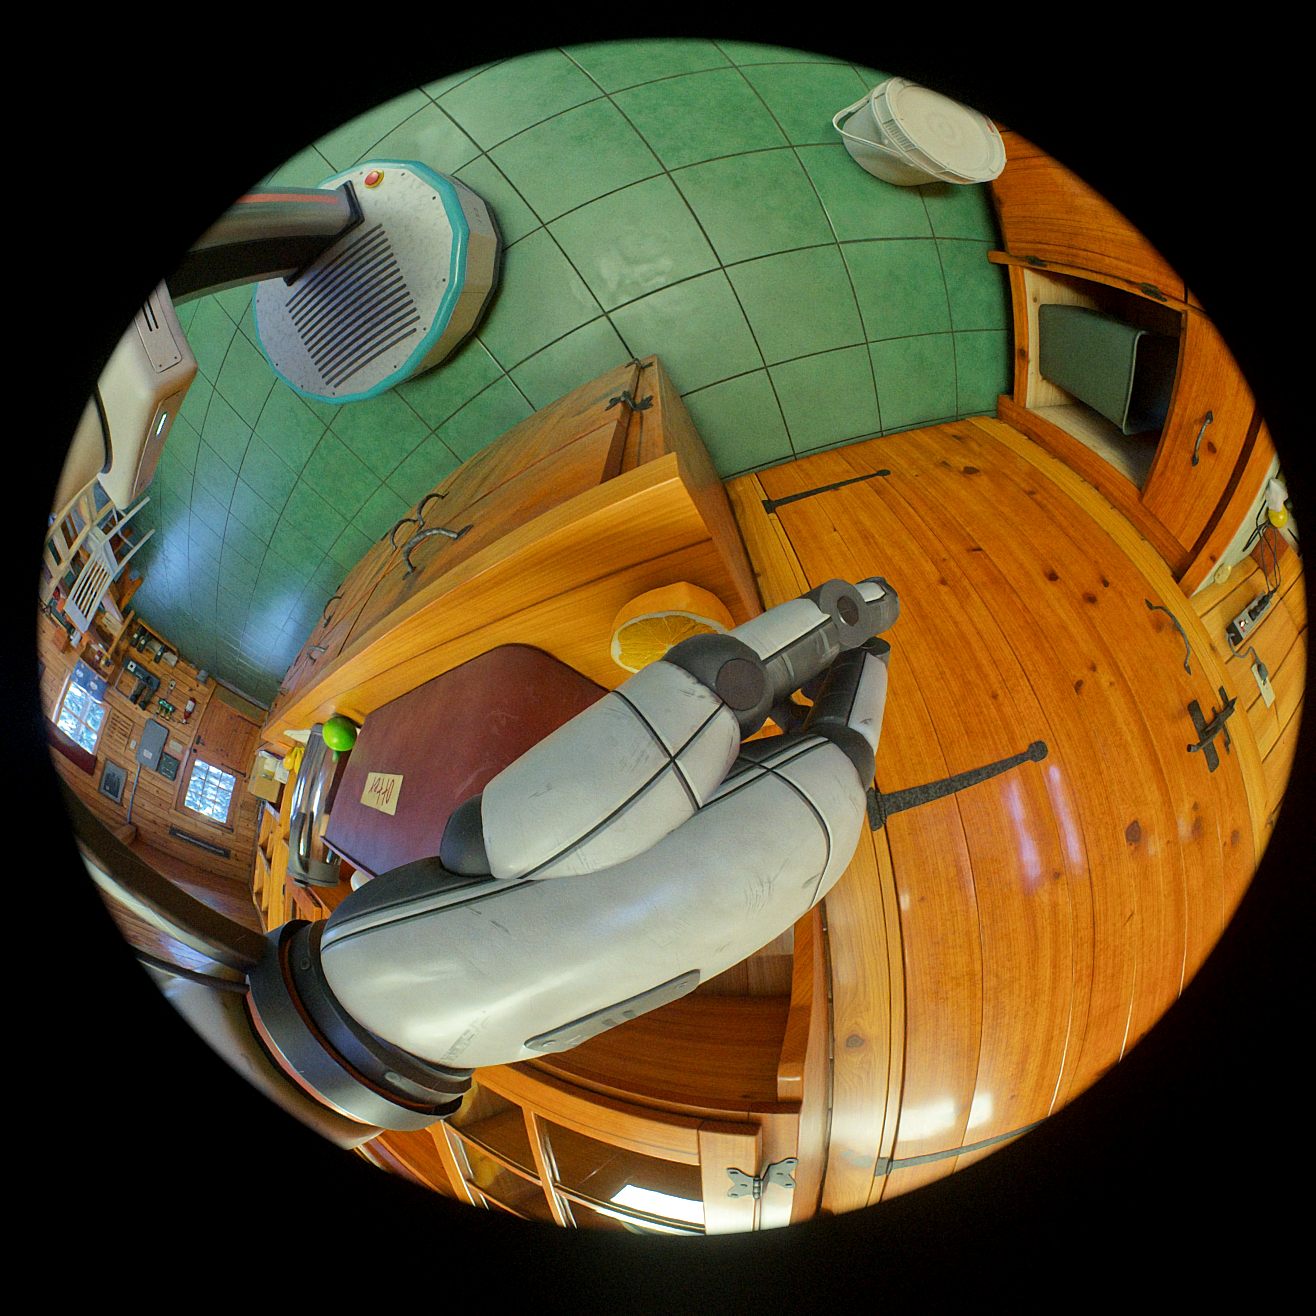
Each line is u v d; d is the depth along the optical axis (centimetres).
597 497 16.3
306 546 103.1
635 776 5.7
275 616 137.2
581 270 49.2
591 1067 15.0
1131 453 32.8
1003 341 49.8
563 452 30.5
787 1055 12.5
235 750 222.3
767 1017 24.9
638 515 15.6
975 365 60.4
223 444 49.1
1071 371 34.4
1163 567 26.5
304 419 60.3
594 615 21.6
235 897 105.8
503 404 77.7
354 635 35.2
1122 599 32.5
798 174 24.5
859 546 69.7
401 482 91.7
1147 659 25.5
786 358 70.9
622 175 27.1
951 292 43.2
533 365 69.6
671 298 57.6
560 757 6.1
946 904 29.2
